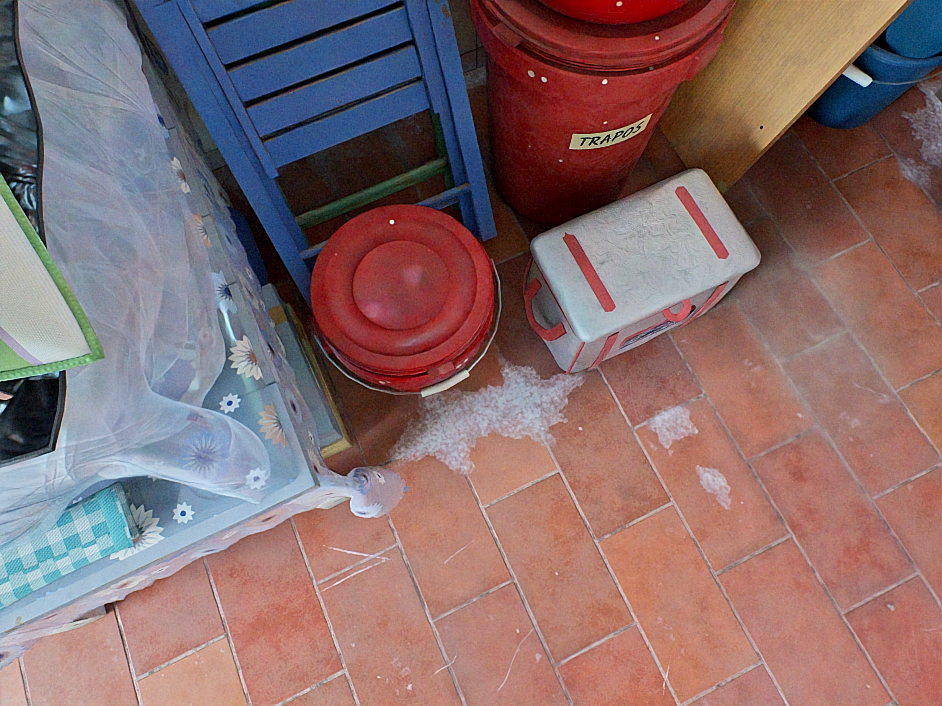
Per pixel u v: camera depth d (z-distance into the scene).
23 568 0.639
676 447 1.209
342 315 0.973
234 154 0.987
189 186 0.819
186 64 0.882
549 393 1.243
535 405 1.236
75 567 0.642
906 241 1.341
